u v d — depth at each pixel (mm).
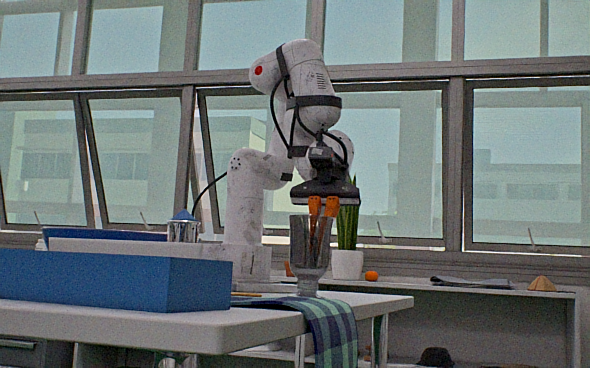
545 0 4619
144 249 698
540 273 3038
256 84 1414
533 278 3043
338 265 3060
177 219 1001
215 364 3380
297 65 1356
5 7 6045
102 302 624
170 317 552
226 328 526
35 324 564
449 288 2758
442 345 3079
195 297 642
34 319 565
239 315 622
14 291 667
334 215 1205
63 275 646
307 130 1307
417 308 3136
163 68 5365
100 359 3395
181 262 619
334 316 826
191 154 3722
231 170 1408
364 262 3275
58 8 5876
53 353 3226
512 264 3111
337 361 798
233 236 1382
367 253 3317
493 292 2706
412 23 4826
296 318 706
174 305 609
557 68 3186
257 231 1395
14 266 672
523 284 3057
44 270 656
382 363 1567
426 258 3231
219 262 684
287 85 1434
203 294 655
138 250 701
